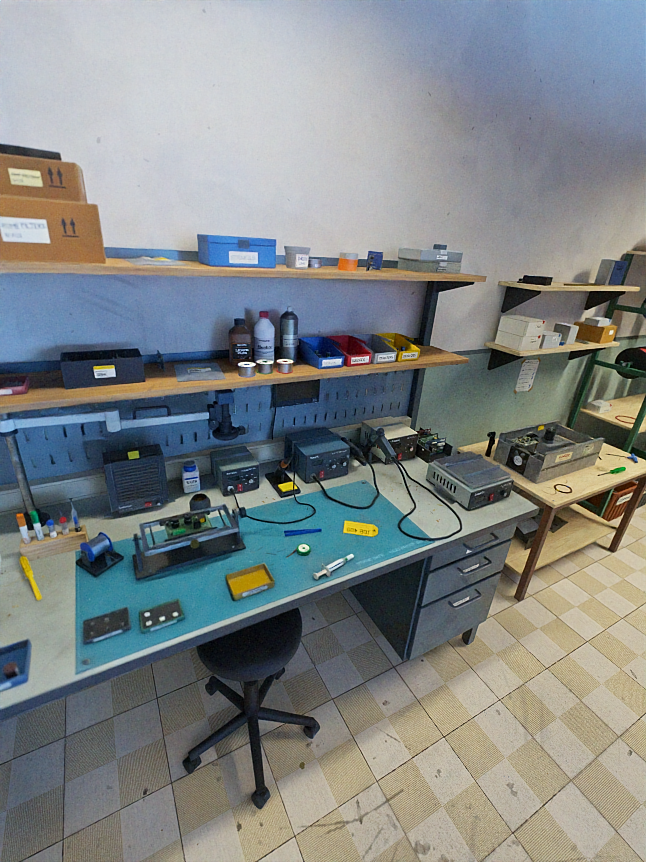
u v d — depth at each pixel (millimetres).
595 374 2764
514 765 1451
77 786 1320
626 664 1842
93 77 1034
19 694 804
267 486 1527
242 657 1160
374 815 1300
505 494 1502
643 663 1852
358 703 1613
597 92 1818
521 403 2487
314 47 1236
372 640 1872
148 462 1274
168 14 1054
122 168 1133
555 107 1743
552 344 2073
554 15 1571
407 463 1756
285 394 1611
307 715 1560
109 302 1246
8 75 964
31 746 1412
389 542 1280
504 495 1502
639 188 2215
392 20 1309
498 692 1688
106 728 1477
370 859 1207
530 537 2246
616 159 2043
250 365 1289
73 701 1553
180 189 1217
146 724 1497
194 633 950
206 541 1220
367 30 1286
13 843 1190
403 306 1777
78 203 934
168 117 1137
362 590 1786
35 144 1032
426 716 1584
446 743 1502
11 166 882
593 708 1653
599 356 2698
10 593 1020
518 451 2120
